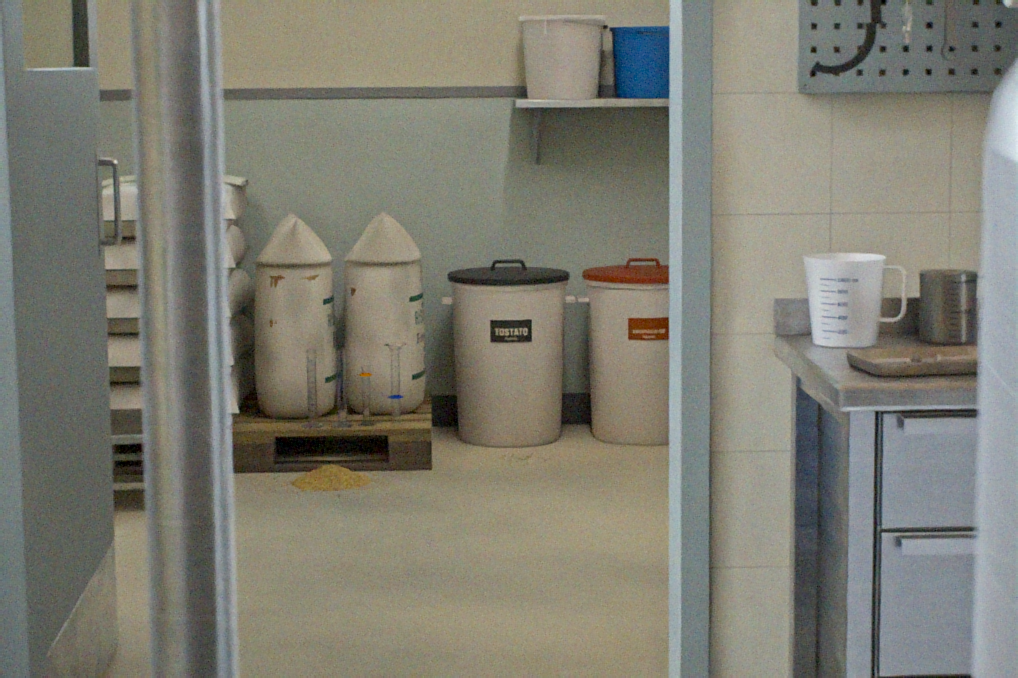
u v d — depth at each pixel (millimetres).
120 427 6287
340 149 7449
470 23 7407
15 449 3353
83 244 4319
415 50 7412
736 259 3370
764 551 3437
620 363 7158
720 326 3384
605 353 7192
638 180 7505
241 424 6865
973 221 3377
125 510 6215
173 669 689
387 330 6935
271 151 7440
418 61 7417
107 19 7355
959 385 2858
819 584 3366
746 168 3351
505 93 7439
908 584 2918
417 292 7022
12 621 3391
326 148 7446
